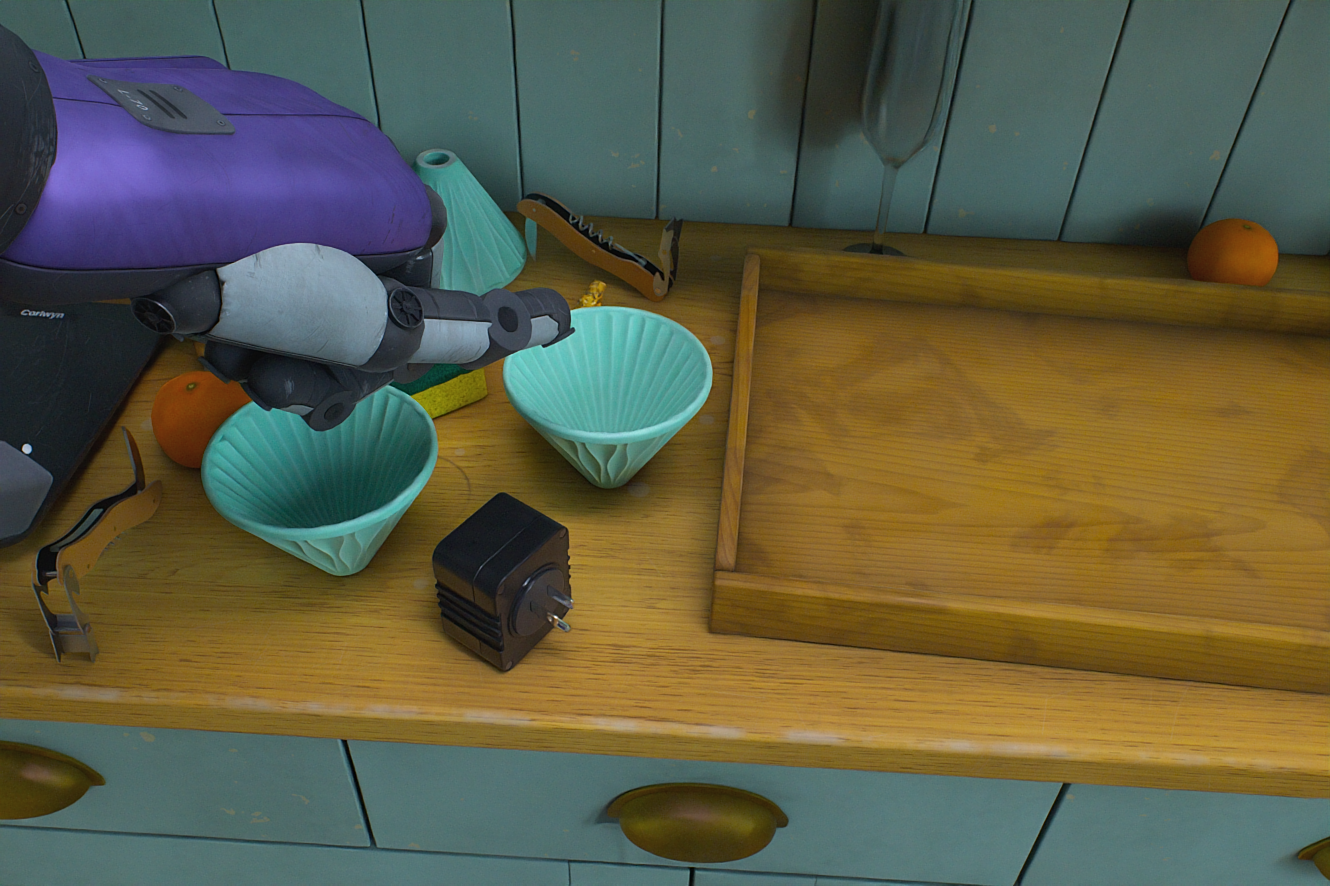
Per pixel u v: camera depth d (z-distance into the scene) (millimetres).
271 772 661
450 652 605
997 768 583
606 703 585
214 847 725
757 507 677
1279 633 580
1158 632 582
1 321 769
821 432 727
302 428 635
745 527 665
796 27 808
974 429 734
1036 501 689
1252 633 580
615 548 662
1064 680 605
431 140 881
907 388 762
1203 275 852
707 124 861
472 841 704
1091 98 833
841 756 583
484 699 585
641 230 908
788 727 578
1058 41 806
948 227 910
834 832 676
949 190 888
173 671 591
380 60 840
